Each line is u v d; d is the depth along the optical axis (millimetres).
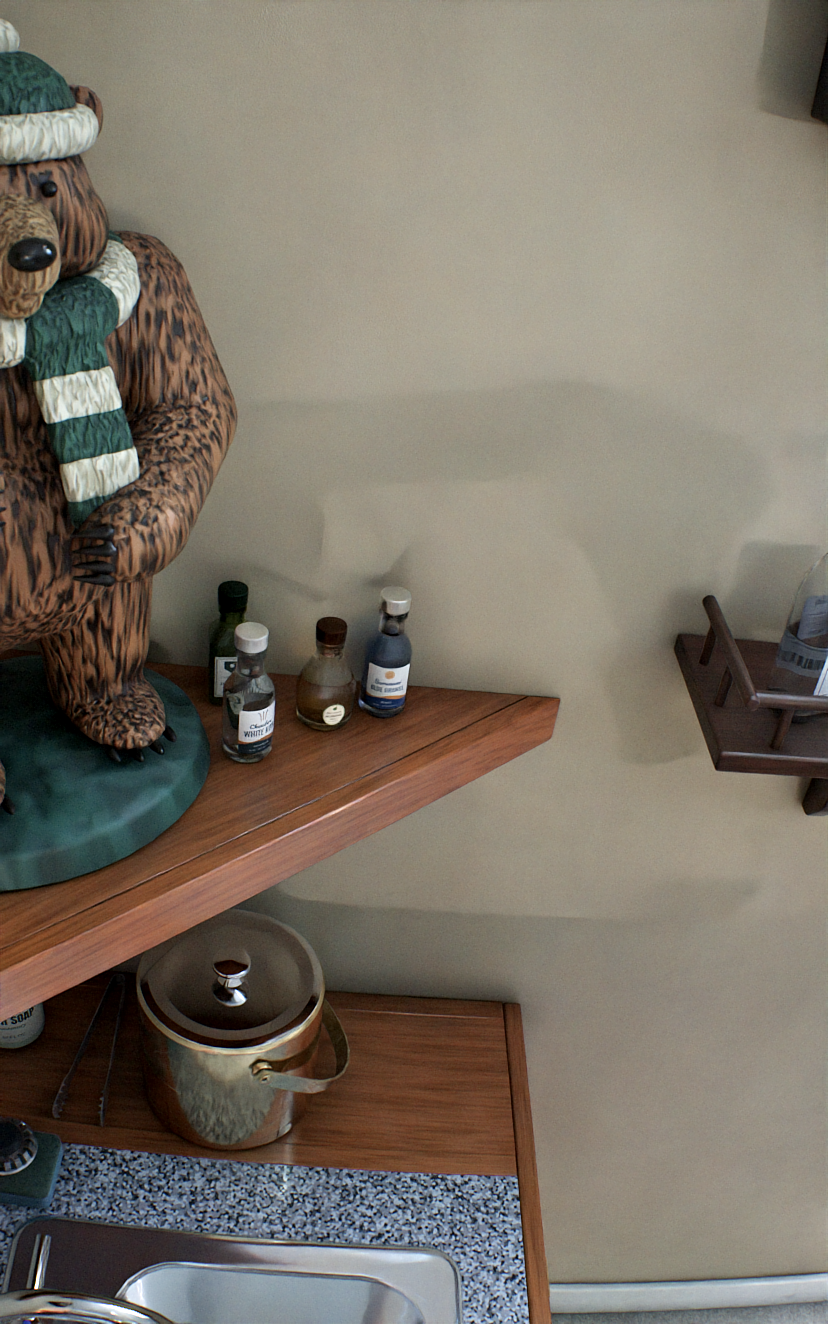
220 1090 927
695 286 760
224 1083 921
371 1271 900
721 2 650
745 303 766
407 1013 1145
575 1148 1347
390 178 718
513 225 736
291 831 785
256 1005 941
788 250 744
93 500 611
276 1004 944
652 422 817
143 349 646
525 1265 922
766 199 724
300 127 697
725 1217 1473
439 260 750
